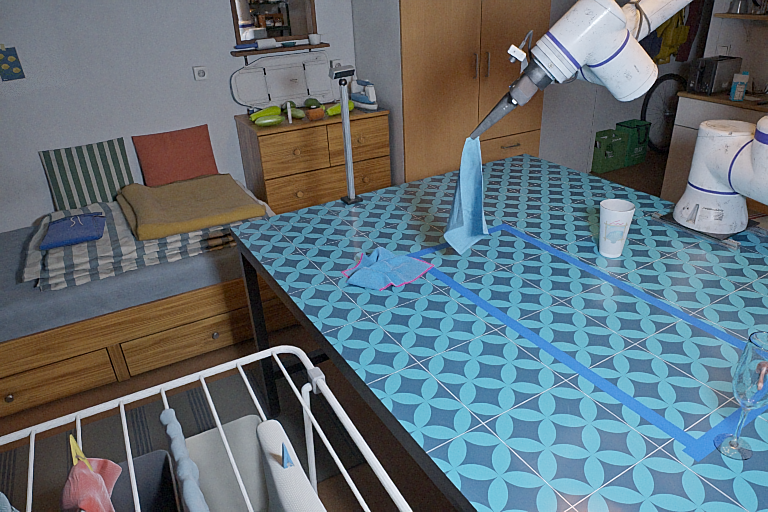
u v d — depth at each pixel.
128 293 2.263
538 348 1.161
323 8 3.117
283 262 1.559
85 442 2.057
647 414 0.977
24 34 2.508
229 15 2.897
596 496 0.830
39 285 2.129
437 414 1.001
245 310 2.535
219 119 3.082
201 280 2.400
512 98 1.128
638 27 1.165
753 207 2.253
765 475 0.848
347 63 3.313
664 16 1.216
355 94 3.111
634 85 1.122
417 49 2.852
